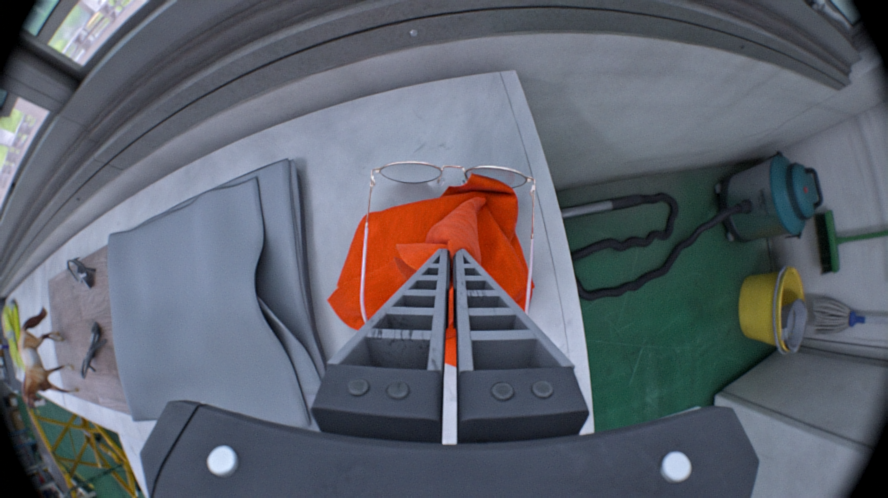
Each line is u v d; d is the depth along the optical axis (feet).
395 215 0.798
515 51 0.890
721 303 3.117
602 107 1.375
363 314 0.739
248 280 0.707
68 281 0.899
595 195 3.338
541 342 0.222
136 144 0.705
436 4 0.622
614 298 3.211
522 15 0.693
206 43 0.561
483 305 0.308
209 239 0.761
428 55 0.855
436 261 0.408
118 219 0.913
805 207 1.766
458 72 0.976
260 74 0.700
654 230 3.266
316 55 0.709
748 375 2.771
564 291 0.815
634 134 1.812
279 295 0.786
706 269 3.179
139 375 0.702
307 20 0.617
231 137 0.981
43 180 0.564
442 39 0.767
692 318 3.126
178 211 0.833
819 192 1.591
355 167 0.873
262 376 0.754
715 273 3.165
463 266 0.379
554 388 0.174
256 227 0.798
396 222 0.802
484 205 0.797
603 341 3.166
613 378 3.112
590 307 3.214
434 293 0.307
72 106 0.427
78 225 0.972
